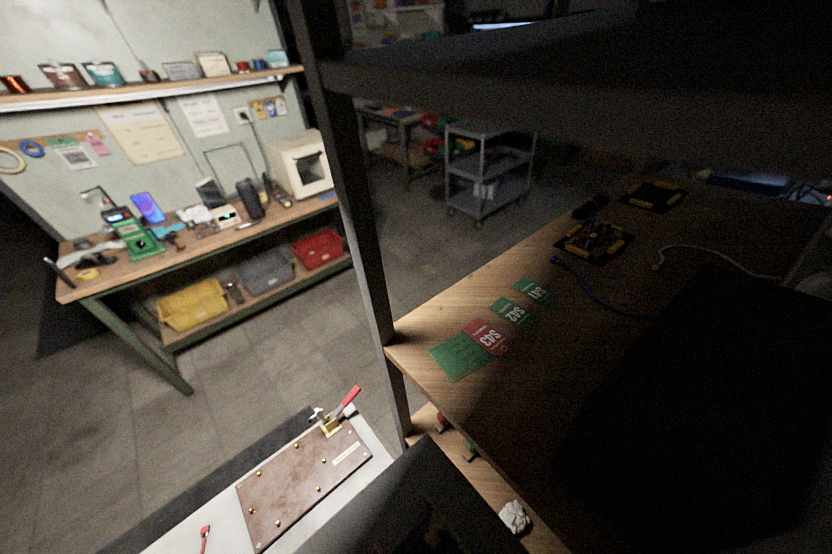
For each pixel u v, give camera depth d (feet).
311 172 6.707
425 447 1.244
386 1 10.784
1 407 6.329
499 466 1.266
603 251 2.231
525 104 0.489
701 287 1.262
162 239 5.032
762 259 2.100
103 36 4.684
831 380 1.046
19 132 4.641
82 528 4.723
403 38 10.994
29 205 4.985
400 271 8.669
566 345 1.683
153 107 5.264
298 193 5.864
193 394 6.183
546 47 0.750
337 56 0.928
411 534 1.027
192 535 2.213
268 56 5.509
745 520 0.725
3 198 14.051
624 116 0.400
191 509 4.734
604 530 1.102
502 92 0.509
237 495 2.331
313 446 2.549
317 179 6.394
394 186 12.877
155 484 5.040
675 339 1.084
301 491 2.315
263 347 6.956
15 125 4.598
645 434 0.860
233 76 5.140
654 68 0.459
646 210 2.657
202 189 5.453
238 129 6.103
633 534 1.045
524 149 15.129
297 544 2.123
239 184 5.205
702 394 0.936
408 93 0.675
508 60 0.640
